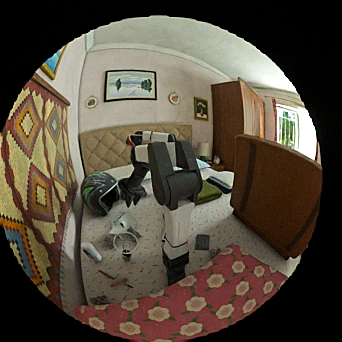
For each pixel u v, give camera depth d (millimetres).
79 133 1090
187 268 375
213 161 1992
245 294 99
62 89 413
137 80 1099
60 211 440
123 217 655
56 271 181
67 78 420
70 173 725
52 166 429
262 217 357
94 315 71
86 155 1150
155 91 1253
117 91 1074
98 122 1149
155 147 215
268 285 78
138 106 1274
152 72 1105
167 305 127
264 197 339
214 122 1809
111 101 1108
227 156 1763
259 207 373
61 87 385
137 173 473
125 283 308
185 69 1241
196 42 636
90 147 1138
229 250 256
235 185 505
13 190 113
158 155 213
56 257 237
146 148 313
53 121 406
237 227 539
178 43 738
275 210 281
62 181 549
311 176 93
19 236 87
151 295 166
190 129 1606
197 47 767
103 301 203
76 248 472
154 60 1022
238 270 177
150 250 478
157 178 220
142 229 603
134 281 321
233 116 1402
